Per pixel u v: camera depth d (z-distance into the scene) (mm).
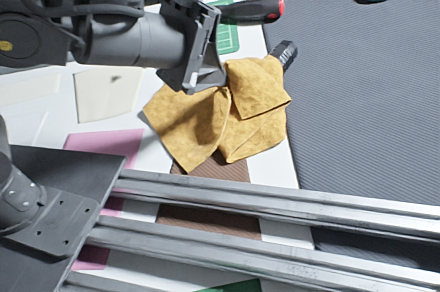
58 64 313
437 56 535
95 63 343
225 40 661
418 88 505
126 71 663
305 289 369
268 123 495
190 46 385
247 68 485
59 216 426
